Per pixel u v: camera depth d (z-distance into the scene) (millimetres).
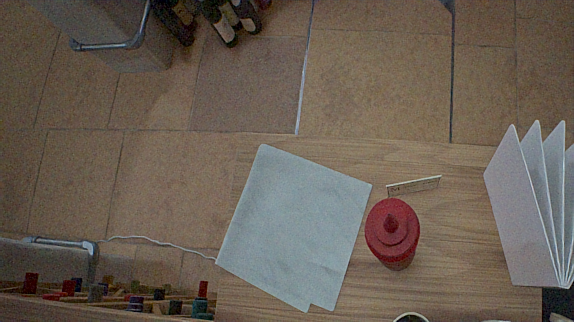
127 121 1396
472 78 1412
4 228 1325
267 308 425
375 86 1408
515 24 1457
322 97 1401
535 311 423
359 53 1433
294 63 1428
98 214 1331
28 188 1353
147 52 1307
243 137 461
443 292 427
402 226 259
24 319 423
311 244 433
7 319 423
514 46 1436
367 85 1409
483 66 1421
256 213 440
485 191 447
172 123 1391
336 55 1432
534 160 315
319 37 1447
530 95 1399
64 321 423
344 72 1419
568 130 1378
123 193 1344
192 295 1173
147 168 1360
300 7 1473
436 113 1387
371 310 424
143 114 1399
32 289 775
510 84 1408
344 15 1463
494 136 1371
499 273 430
